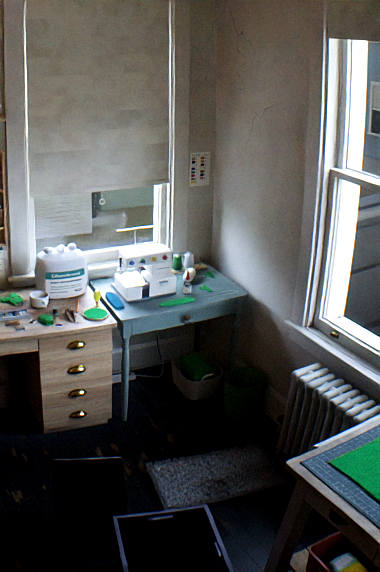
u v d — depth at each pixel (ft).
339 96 9.338
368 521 3.848
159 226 12.622
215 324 12.576
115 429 10.098
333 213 9.295
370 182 8.433
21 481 8.397
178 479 8.327
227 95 12.205
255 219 11.207
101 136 11.917
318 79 9.358
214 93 12.635
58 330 9.724
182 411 10.620
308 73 9.696
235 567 5.826
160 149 12.318
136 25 12.032
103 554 6.422
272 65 10.685
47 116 11.566
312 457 5.227
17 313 10.309
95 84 11.830
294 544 5.136
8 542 6.650
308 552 5.357
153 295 10.896
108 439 9.767
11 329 9.720
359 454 5.048
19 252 11.470
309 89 9.584
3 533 6.879
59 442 9.665
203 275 11.874
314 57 9.447
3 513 7.430
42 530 7.032
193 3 12.376
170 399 11.094
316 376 8.318
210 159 12.697
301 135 9.885
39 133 11.535
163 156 12.348
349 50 9.188
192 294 11.021
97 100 11.857
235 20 11.847
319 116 9.338
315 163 9.422
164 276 11.063
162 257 11.130
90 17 11.738
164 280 10.946
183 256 12.459
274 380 10.248
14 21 11.220
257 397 10.172
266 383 10.472
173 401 11.012
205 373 11.189
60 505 6.335
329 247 9.327
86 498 6.354
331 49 9.220
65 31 11.599
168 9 12.226
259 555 6.013
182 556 6.220
